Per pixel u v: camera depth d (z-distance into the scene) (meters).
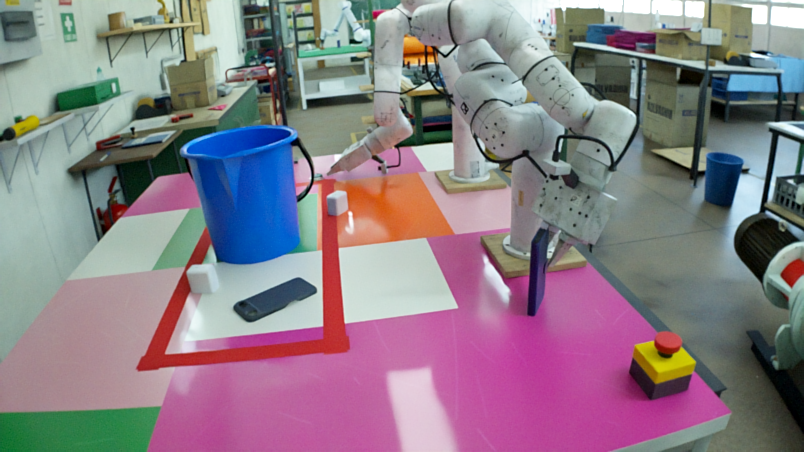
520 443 0.621
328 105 7.950
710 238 2.911
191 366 0.802
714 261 2.646
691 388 0.672
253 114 3.940
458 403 0.699
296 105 8.210
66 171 1.993
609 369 0.735
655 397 0.660
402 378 0.757
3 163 1.504
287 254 1.174
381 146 1.586
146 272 1.128
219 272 1.110
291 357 0.818
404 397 0.718
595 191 0.813
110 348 0.851
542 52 0.831
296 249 1.196
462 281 1.013
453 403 0.700
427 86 3.025
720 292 2.351
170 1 3.695
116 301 1.009
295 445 0.641
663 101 4.754
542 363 0.764
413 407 0.698
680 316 2.206
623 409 0.654
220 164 1.014
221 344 0.858
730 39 3.837
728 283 2.420
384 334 0.865
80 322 0.934
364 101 8.053
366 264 1.106
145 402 0.719
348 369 0.784
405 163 1.786
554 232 0.909
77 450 0.617
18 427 0.650
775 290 1.765
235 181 1.043
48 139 1.844
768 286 1.763
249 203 1.075
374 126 6.257
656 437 0.599
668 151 4.534
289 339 0.865
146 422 0.678
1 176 1.493
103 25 2.421
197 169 1.054
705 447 0.651
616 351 0.772
